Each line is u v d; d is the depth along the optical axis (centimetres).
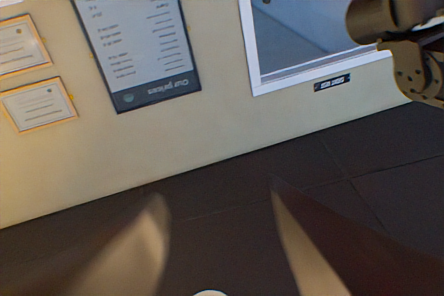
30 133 195.5
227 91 210.0
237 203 201.6
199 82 201.1
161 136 215.8
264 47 382.0
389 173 197.1
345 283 5.7
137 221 10.0
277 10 433.0
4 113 184.9
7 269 195.5
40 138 198.4
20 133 192.5
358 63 219.2
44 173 210.6
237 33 192.8
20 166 204.6
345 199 188.2
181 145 222.5
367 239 6.8
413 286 5.3
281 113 227.3
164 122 211.2
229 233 185.1
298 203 9.2
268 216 189.2
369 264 6.0
